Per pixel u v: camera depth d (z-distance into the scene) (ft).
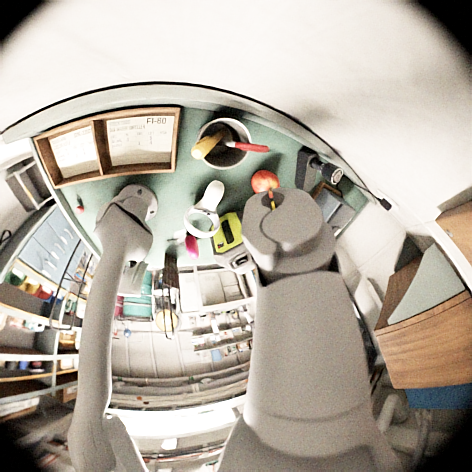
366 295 1.646
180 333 6.083
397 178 0.217
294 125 0.452
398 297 0.511
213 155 0.687
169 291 3.868
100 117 0.227
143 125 0.413
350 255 2.195
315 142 0.538
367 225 1.757
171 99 0.277
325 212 1.121
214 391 2.577
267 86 0.208
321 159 0.865
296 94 0.197
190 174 0.777
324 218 1.141
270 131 0.643
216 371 4.444
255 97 0.328
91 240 0.830
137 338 4.876
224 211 1.120
